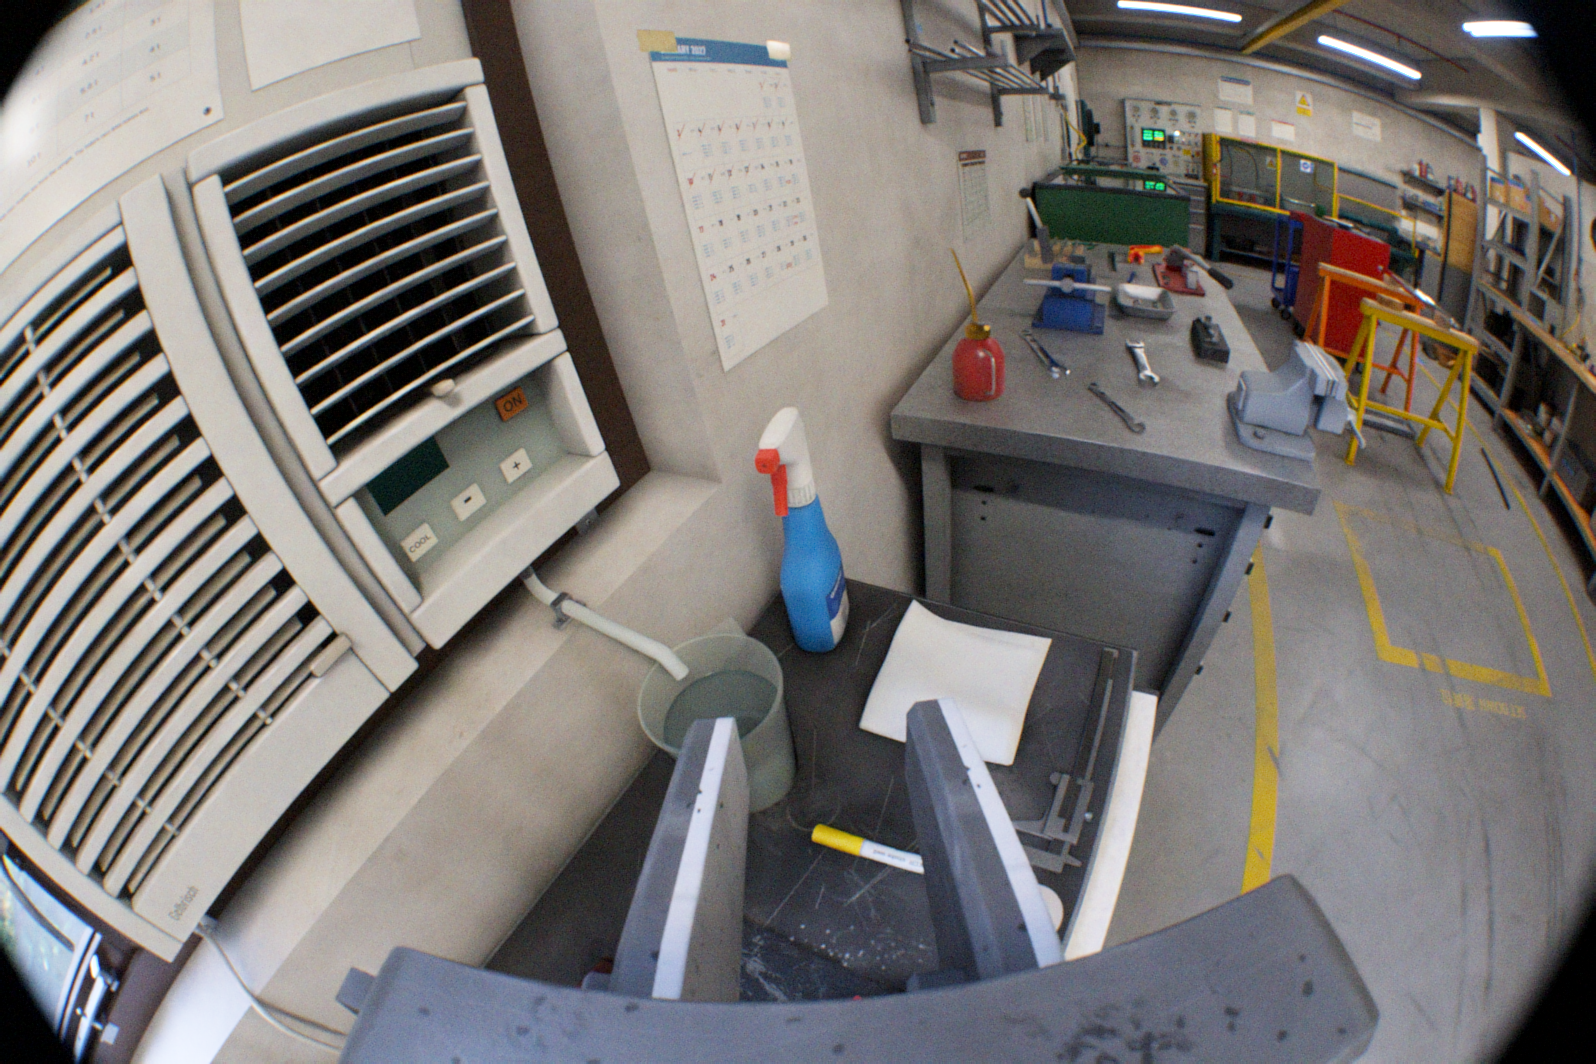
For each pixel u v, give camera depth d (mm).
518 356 351
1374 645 1053
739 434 554
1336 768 858
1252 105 3404
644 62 331
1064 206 1703
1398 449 1667
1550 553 768
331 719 263
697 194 423
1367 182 2944
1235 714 1098
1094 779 403
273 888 230
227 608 200
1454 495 1318
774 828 432
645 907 55
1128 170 2207
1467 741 649
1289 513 1579
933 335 1018
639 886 60
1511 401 1371
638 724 500
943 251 997
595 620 395
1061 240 1683
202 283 161
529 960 345
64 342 83
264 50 151
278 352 207
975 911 51
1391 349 2507
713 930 60
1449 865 454
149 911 110
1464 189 1857
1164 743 1111
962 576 1076
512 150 356
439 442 346
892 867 386
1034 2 1865
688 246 434
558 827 423
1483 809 471
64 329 81
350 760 331
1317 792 840
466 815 338
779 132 493
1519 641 694
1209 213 4425
